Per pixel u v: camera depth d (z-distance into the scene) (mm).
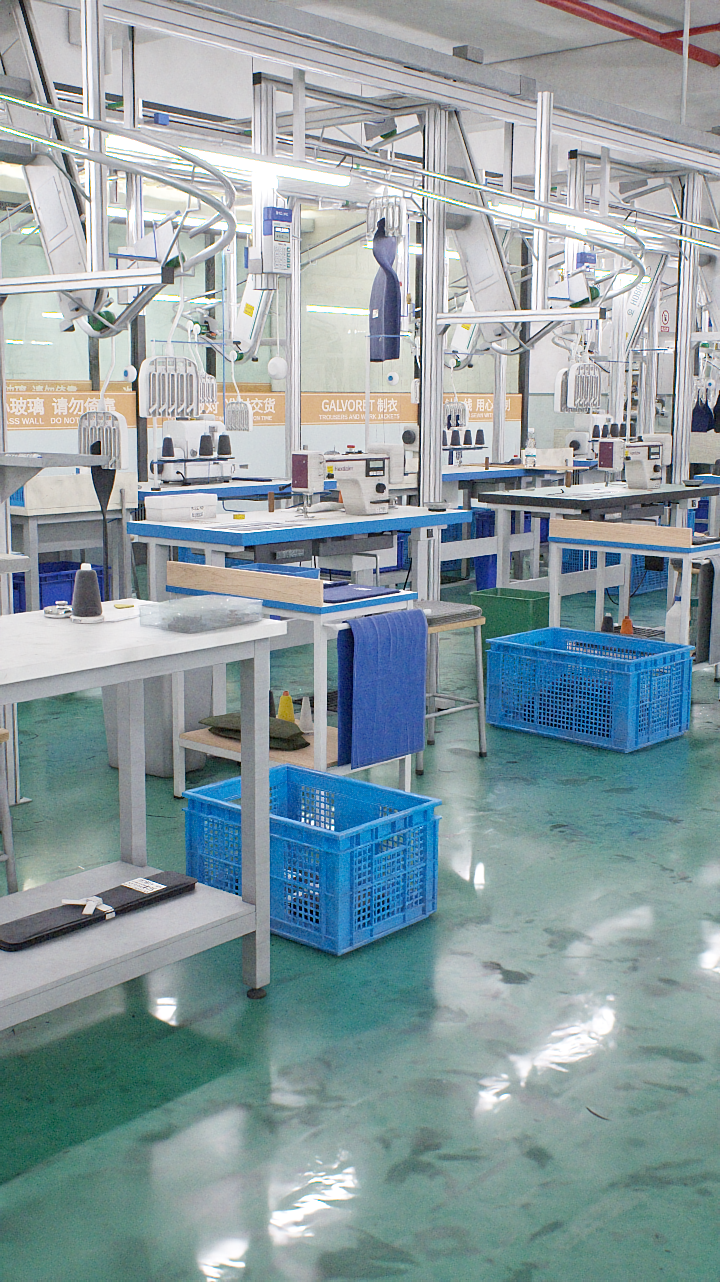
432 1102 2432
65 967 2490
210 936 2710
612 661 4774
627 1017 2769
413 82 5001
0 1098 2436
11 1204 2119
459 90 5199
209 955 3059
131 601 2981
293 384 7924
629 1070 2552
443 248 5370
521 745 4902
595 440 9430
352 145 11062
